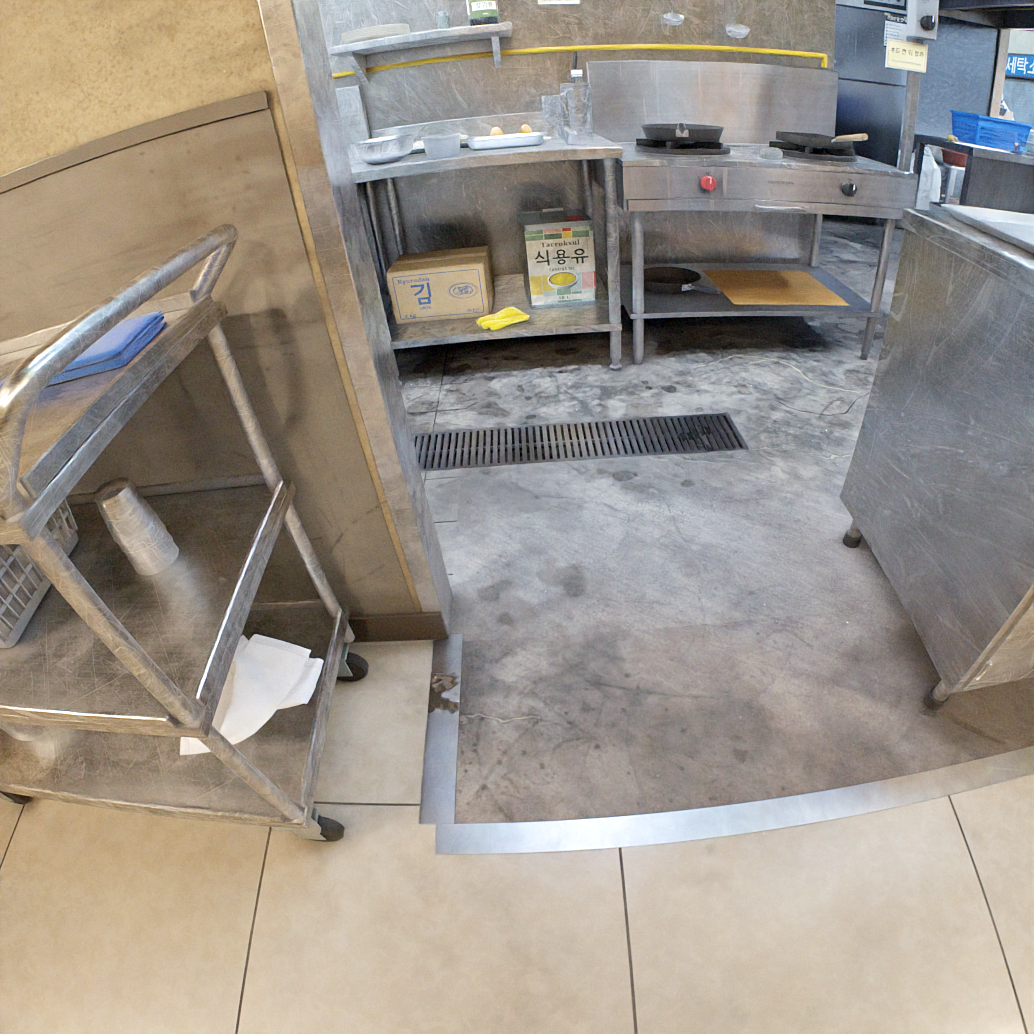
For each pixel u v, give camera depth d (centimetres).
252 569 76.8
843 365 209.8
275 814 81.9
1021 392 69.3
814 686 111.0
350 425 93.2
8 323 76.4
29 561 73.9
